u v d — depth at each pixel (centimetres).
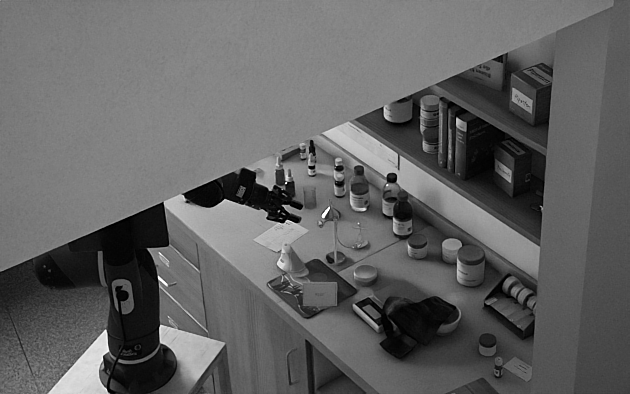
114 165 153.8
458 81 327.8
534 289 356.8
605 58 209.3
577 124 221.2
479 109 315.6
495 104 317.4
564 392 255.8
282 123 168.4
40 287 512.0
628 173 226.5
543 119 308.0
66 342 483.4
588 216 228.3
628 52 210.7
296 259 369.9
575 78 217.1
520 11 189.4
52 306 501.7
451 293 360.8
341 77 171.6
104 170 153.2
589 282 237.6
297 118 169.8
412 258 374.9
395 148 354.2
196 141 160.3
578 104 219.0
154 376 333.5
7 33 136.8
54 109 144.8
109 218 157.0
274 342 376.6
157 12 147.7
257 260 376.5
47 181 148.7
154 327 328.6
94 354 345.2
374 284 365.2
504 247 364.1
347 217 393.4
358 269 366.6
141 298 322.8
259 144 167.5
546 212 237.9
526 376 331.4
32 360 475.8
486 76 323.6
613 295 242.8
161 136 156.3
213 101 159.1
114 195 155.9
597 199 226.4
